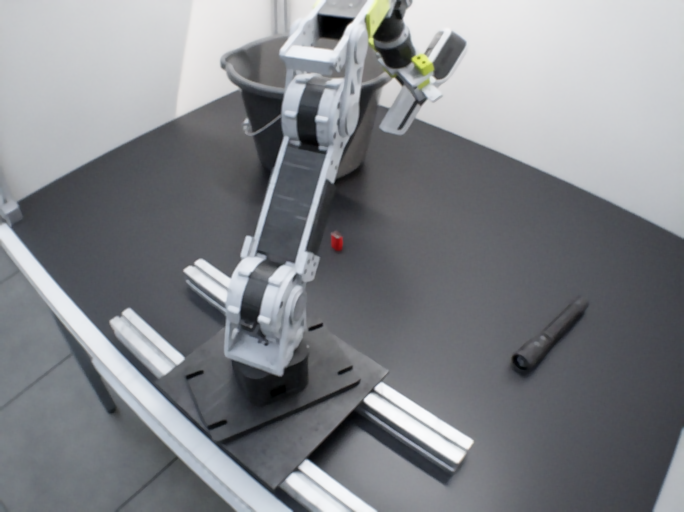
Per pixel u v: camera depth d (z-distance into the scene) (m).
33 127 1.019
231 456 0.652
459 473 0.637
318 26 0.602
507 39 1.060
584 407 0.706
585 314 0.844
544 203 1.080
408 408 0.668
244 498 0.611
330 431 0.636
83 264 0.916
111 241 0.965
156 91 1.248
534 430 0.682
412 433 0.641
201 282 0.834
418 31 1.197
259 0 1.363
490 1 1.035
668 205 0.996
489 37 1.086
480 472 0.637
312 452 0.618
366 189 1.100
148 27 1.136
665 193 0.988
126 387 0.741
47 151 1.075
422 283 0.897
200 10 1.229
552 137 1.115
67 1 0.939
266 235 0.606
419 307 0.856
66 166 1.135
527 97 1.105
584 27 0.930
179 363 0.707
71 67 1.027
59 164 1.117
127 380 0.737
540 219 1.038
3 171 1.002
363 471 0.641
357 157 1.095
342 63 0.549
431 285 0.894
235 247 0.958
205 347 0.729
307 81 0.585
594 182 1.098
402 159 1.192
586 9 0.906
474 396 0.727
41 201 1.063
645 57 0.875
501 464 0.645
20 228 0.992
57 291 0.867
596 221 1.038
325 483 0.588
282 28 1.432
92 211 1.035
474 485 0.624
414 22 1.190
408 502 0.608
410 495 0.616
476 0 1.055
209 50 1.317
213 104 1.395
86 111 1.113
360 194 1.086
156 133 1.277
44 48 0.952
